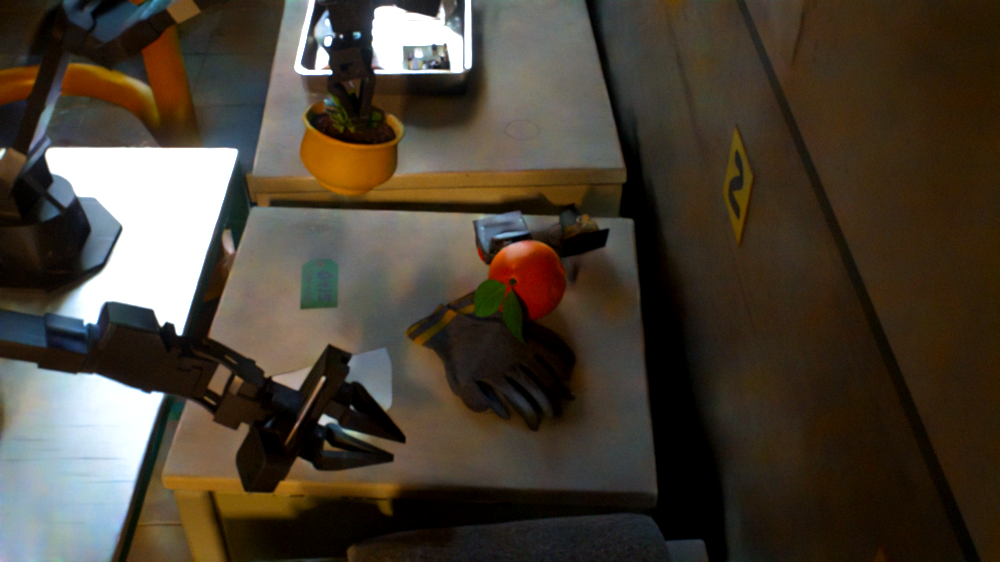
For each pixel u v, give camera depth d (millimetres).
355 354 1315
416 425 1232
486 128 1673
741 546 1223
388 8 1950
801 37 981
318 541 1249
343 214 1519
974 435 656
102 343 935
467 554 981
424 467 1188
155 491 2188
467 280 1417
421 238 1481
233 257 1552
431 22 1907
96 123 3174
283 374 1287
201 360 986
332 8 1145
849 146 863
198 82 3346
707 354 1384
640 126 1887
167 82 2288
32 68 2638
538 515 1197
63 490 1203
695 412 1461
